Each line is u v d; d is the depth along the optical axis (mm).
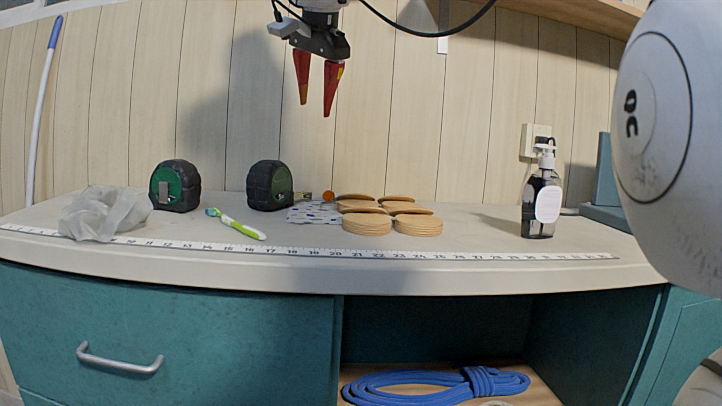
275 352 487
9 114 818
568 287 486
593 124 964
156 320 467
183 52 851
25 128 833
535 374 927
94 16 807
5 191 853
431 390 874
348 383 867
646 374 566
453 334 994
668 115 76
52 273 444
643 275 498
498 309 994
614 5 695
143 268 434
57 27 774
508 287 477
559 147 966
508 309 997
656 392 579
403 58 898
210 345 478
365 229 590
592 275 487
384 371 913
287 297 476
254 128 897
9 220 485
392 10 876
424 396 805
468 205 917
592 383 698
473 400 831
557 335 867
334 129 913
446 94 920
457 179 957
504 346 1017
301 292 455
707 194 67
